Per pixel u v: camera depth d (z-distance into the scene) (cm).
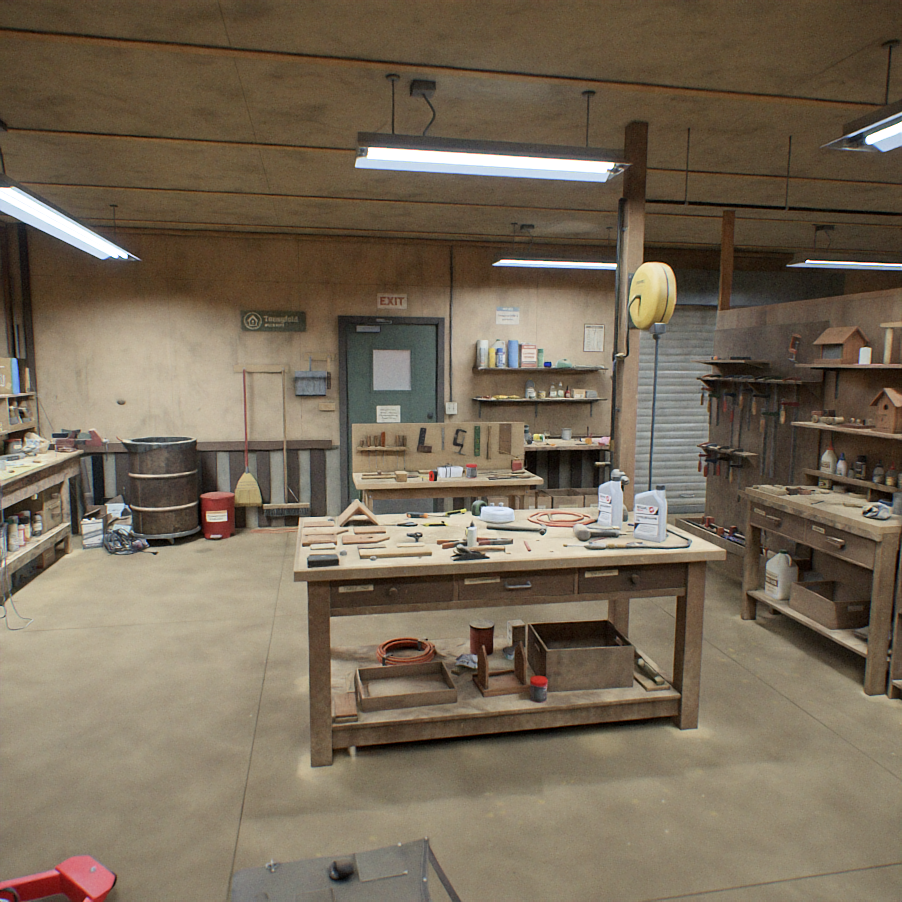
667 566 306.0
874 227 622.1
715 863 232.0
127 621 444.6
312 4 239.9
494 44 269.2
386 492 471.8
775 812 258.7
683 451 768.9
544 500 689.6
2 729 313.6
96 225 634.0
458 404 721.3
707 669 379.6
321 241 676.2
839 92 314.6
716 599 492.7
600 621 351.0
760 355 510.9
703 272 732.0
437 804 262.2
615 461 380.0
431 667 332.4
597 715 309.9
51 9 244.4
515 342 711.9
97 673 370.4
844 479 415.6
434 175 458.0
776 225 615.7
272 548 620.4
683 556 298.8
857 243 704.3
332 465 704.5
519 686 314.7
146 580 527.9
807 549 465.2
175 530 624.6
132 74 299.4
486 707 302.0
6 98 327.7
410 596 285.5
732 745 304.0
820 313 452.0
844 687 359.4
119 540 614.8
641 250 362.2
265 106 336.0
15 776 278.3
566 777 279.8
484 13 245.4
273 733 311.6
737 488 541.8
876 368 407.5
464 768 285.6
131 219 606.2
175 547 621.9
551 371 733.8
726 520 557.1
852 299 424.8
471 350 717.0
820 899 216.7
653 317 334.5
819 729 317.7
